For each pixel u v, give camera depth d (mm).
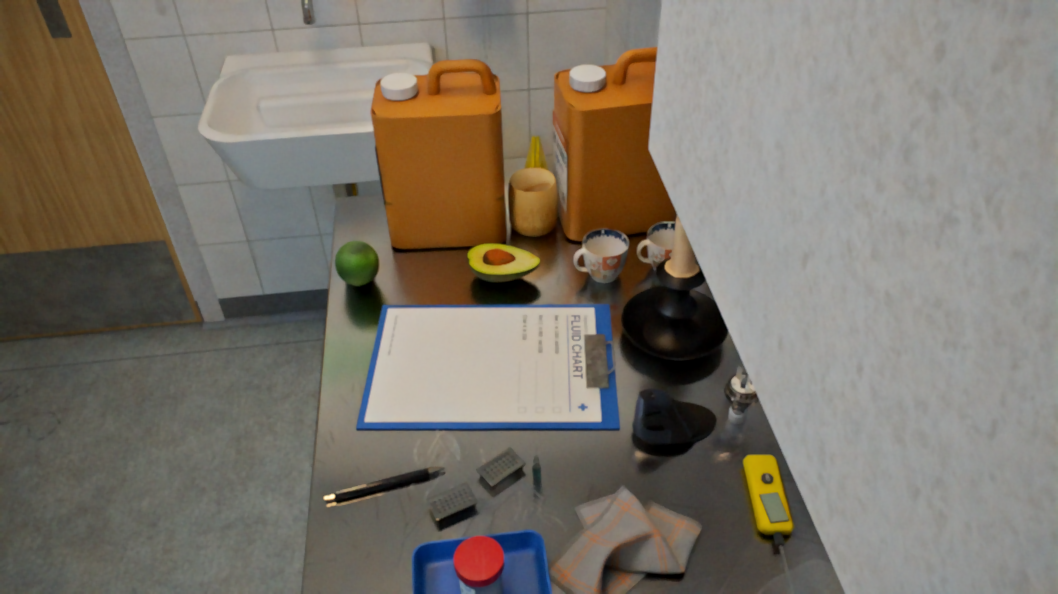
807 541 905
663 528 915
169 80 1973
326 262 2390
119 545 1931
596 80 1169
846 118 190
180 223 2236
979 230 146
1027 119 131
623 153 1212
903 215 170
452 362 1109
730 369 1099
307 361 2369
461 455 998
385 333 1153
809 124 210
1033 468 138
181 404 2254
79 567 1890
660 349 1126
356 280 1186
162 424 2202
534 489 960
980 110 143
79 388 2303
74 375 2341
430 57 1931
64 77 1947
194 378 2326
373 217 1366
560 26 2011
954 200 152
